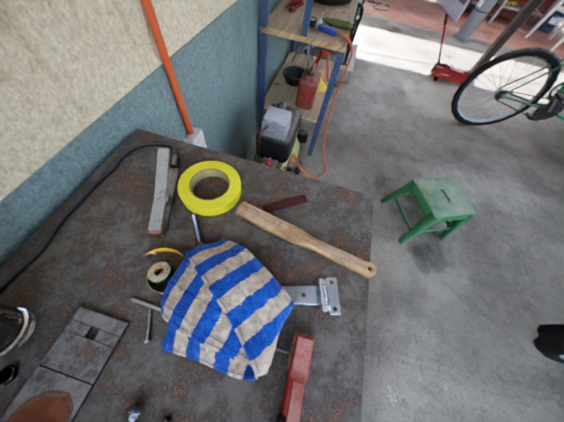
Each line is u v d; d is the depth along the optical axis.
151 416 0.262
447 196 1.207
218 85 0.853
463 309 1.190
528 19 3.866
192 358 0.279
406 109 2.132
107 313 0.312
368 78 2.368
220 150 1.062
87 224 0.376
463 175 1.732
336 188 0.470
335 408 0.282
